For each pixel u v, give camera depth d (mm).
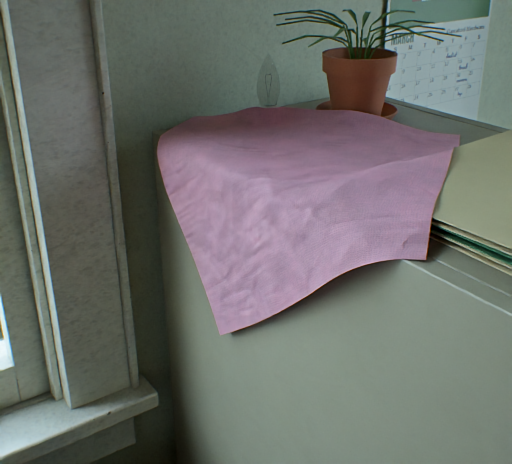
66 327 955
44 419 990
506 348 485
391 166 701
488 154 736
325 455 735
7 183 895
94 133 877
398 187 642
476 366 514
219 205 777
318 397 717
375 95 888
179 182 839
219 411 948
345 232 606
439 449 574
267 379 804
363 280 604
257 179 721
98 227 929
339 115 889
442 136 862
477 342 507
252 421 867
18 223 923
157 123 948
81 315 962
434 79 1241
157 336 1082
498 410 507
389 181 659
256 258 733
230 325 823
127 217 973
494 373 501
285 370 762
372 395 635
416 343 565
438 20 1194
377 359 615
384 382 615
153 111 938
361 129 872
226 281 806
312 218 641
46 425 978
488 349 500
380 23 1125
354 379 654
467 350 518
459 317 517
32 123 825
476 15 1247
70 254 918
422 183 654
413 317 560
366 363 631
